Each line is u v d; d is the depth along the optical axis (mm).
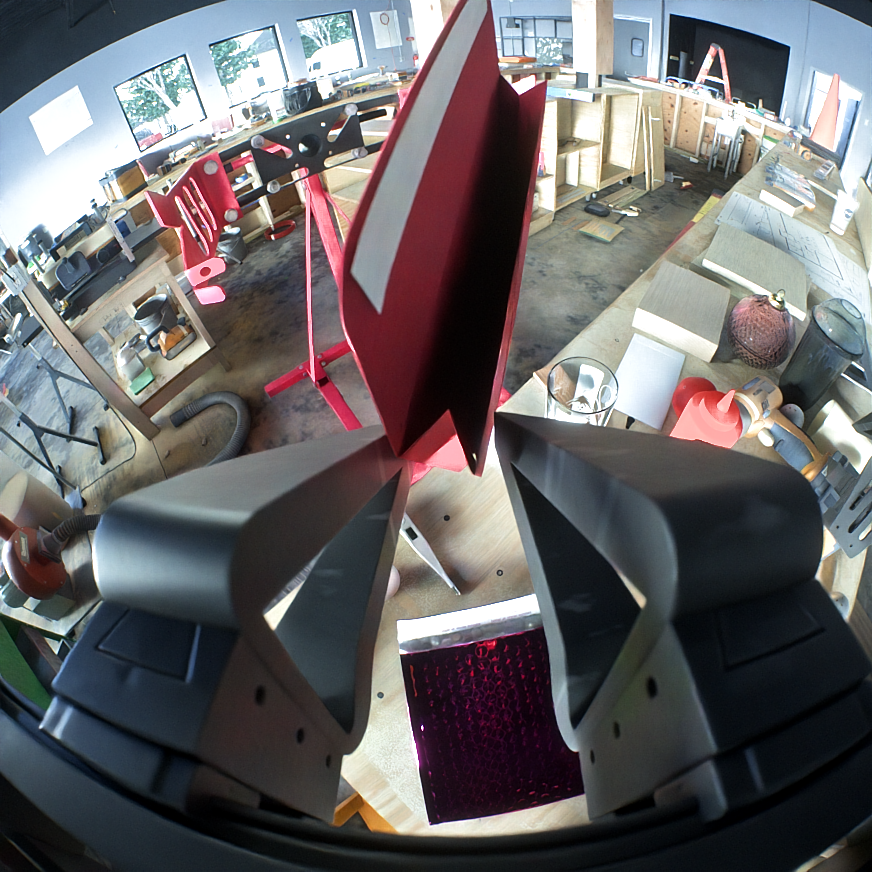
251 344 2182
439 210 61
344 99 2804
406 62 6346
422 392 83
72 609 1212
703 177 3276
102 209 1206
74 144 3318
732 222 776
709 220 779
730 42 3499
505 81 83
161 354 1910
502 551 400
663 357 522
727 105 2772
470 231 96
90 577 1304
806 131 2220
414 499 447
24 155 2718
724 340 532
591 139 2400
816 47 1759
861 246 744
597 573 63
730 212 813
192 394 2014
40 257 3093
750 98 4168
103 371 1459
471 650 337
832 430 349
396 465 83
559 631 56
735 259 609
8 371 2987
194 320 1745
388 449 77
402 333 58
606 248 2358
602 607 58
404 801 263
